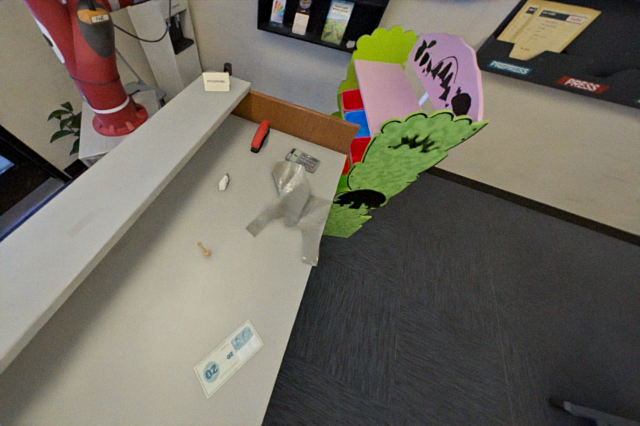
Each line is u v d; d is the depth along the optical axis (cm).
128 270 57.7
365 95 92.6
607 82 105.1
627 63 102.6
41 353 47.4
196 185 73.8
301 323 127.0
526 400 113.0
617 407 113.2
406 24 125.6
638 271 155.2
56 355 47.3
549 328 132.1
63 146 160.5
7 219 152.4
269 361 48.6
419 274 146.1
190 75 195.8
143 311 52.7
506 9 105.9
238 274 58.5
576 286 147.0
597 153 133.7
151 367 47.0
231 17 165.1
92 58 61.4
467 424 106.8
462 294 140.4
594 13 95.5
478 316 133.8
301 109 78.0
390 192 101.3
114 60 66.5
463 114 70.4
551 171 152.4
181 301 54.3
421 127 68.2
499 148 155.4
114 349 48.4
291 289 57.1
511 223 172.0
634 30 95.0
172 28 171.3
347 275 143.4
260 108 86.0
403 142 74.3
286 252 62.6
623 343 129.6
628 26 94.8
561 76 110.1
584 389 116.7
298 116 81.0
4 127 127.5
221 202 70.6
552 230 170.3
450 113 62.8
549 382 117.6
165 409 43.6
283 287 57.3
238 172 77.8
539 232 168.7
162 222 65.7
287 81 186.5
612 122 120.3
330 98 181.5
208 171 77.4
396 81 100.3
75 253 43.4
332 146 85.2
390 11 124.3
